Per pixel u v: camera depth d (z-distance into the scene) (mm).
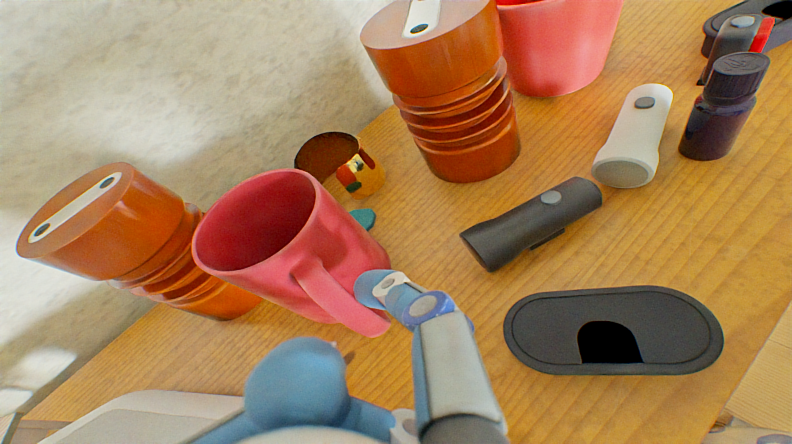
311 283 171
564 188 215
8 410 308
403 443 104
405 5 220
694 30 304
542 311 184
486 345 207
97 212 193
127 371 290
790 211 195
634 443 160
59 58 227
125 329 341
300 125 358
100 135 259
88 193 212
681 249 202
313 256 186
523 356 175
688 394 164
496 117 243
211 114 300
